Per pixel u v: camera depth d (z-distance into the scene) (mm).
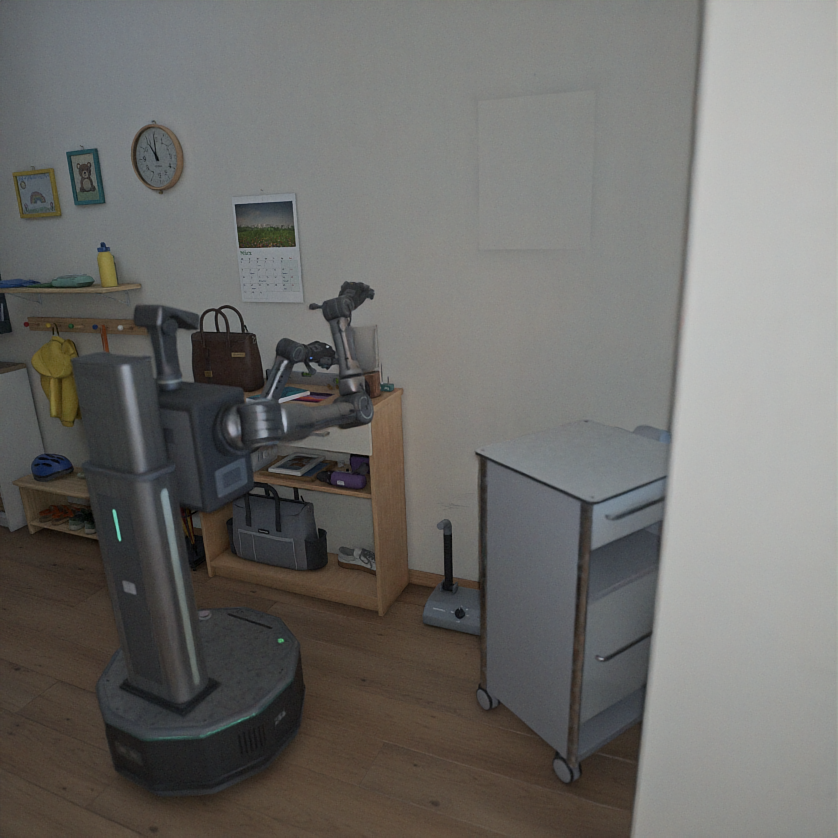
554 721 1720
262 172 2471
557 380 2259
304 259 2510
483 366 2351
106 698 1747
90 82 2662
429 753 1857
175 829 1634
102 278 2734
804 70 763
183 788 1673
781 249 828
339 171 2347
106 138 2713
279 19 2266
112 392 1470
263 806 1697
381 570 2469
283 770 1812
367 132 2264
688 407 932
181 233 2703
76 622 2532
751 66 783
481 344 2329
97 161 2750
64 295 3080
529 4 1946
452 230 2249
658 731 1107
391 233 2339
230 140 2484
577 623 1558
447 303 2334
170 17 2430
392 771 1799
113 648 2368
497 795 1709
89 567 2948
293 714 1856
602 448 1751
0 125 2930
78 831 1629
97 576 2869
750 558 960
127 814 1679
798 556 931
